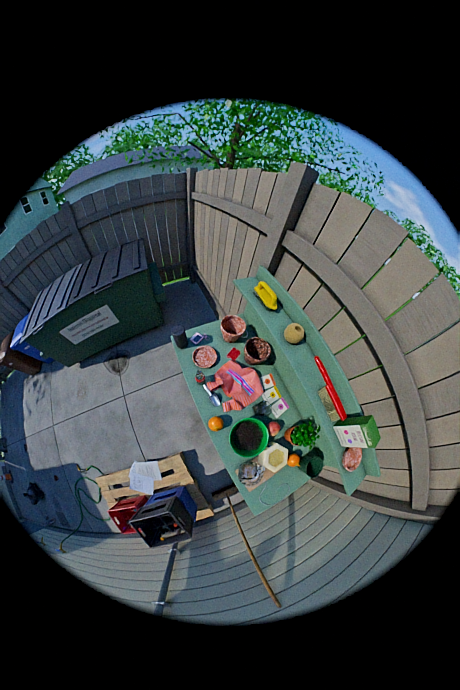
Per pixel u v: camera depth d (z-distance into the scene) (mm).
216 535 743
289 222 427
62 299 752
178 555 499
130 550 465
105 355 1635
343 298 410
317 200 282
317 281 513
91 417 1293
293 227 456
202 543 654
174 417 1500
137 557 392
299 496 910
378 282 279
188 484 1118
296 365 549
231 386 845
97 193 472
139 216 1030
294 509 774
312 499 782
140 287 1148
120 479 991
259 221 561
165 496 937
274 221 465
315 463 660
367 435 311
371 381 423
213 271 1482
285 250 576
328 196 236
